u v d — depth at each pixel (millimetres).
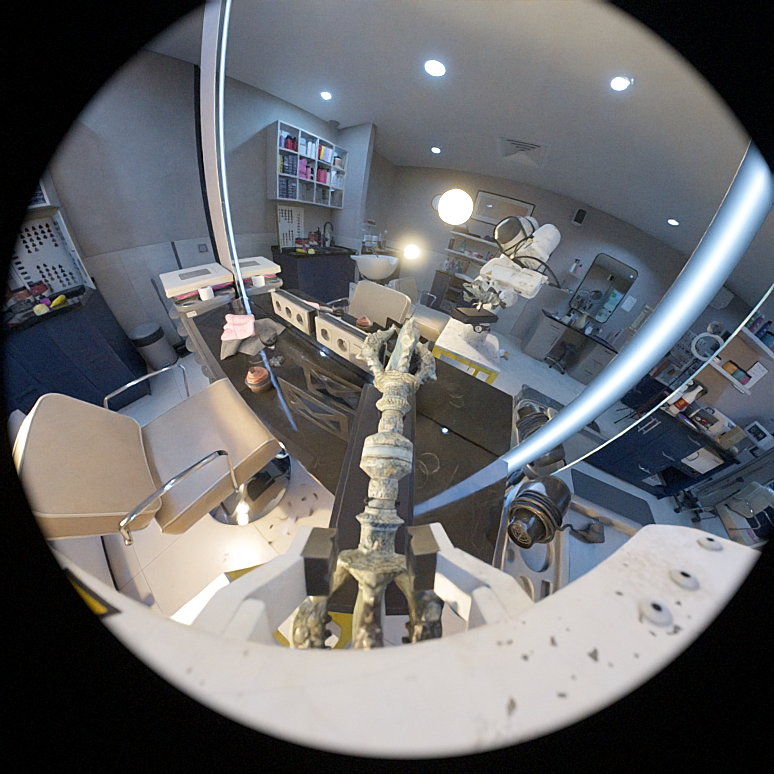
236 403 659
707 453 620
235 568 463
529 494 276
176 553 389
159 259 919
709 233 74
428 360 147
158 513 273
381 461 78
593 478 1180
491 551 232
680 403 731
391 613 63
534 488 292
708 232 74
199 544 467
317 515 776
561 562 210
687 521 724
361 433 149
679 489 809
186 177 798
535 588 183
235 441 541
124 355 717
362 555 55
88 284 461
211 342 472
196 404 587
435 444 397
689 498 856
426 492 308
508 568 214
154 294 984
